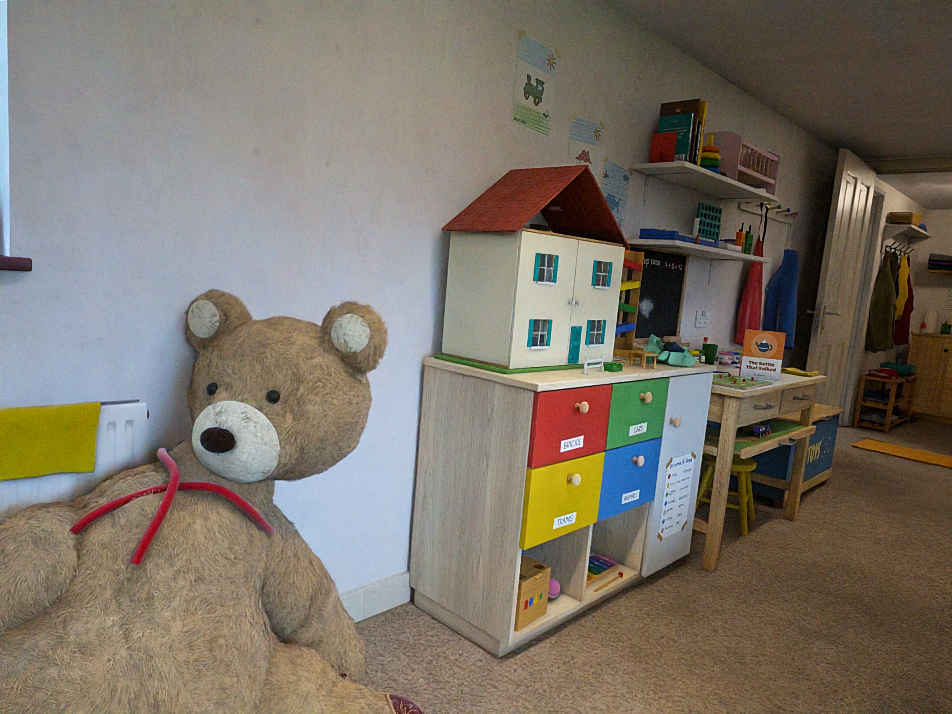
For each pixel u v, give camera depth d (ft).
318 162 5.378
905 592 8.076
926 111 11.003
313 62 5.211
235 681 3.753
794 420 10.321
